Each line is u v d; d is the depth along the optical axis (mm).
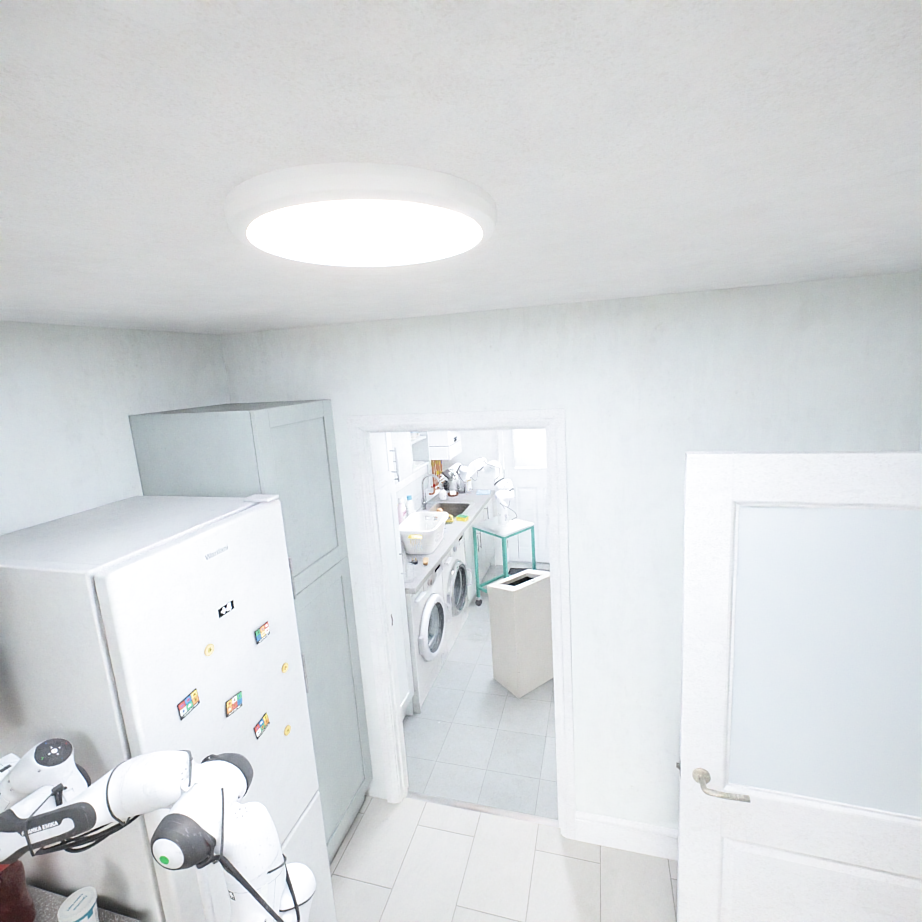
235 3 281
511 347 1908
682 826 1461
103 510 1586
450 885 2070
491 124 439
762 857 1406
